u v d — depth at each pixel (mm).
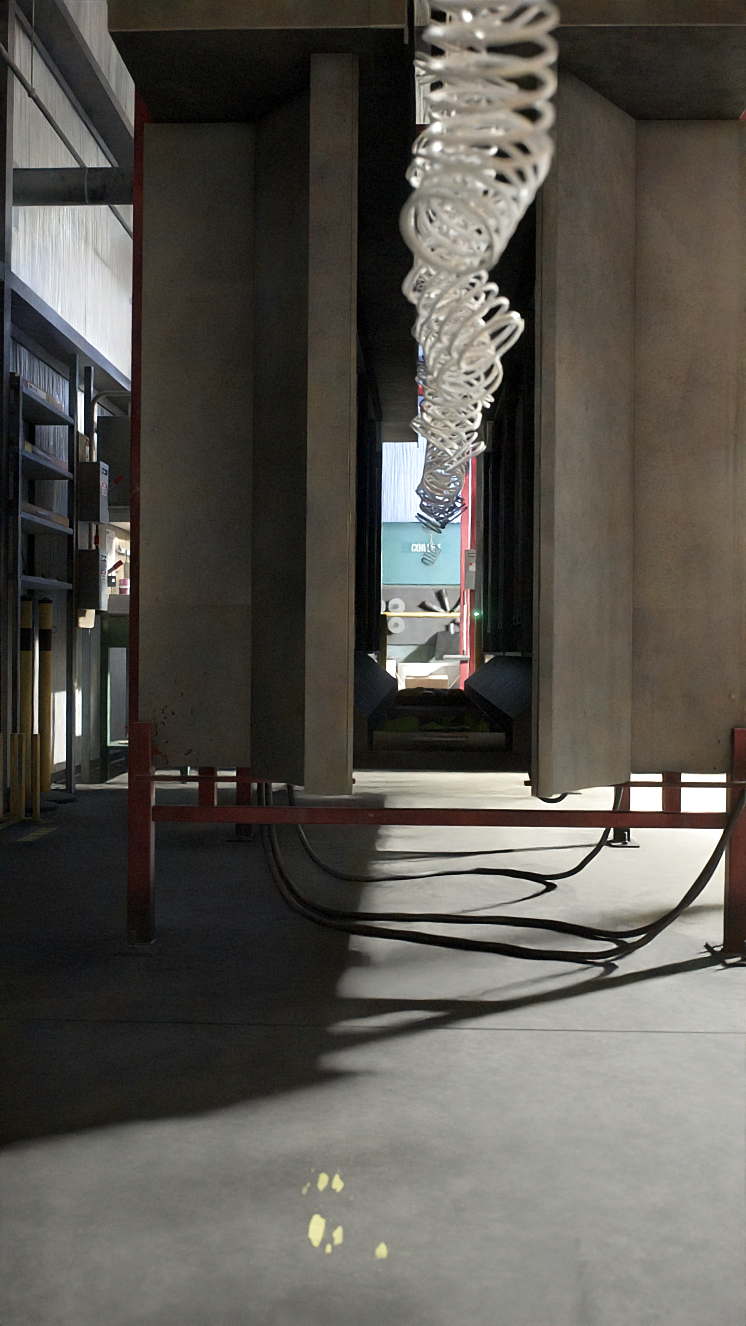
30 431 6637
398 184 3387
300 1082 2216
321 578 2643
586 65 2678
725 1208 1718
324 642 2643
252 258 2985
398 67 2698
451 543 13938
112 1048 2394
